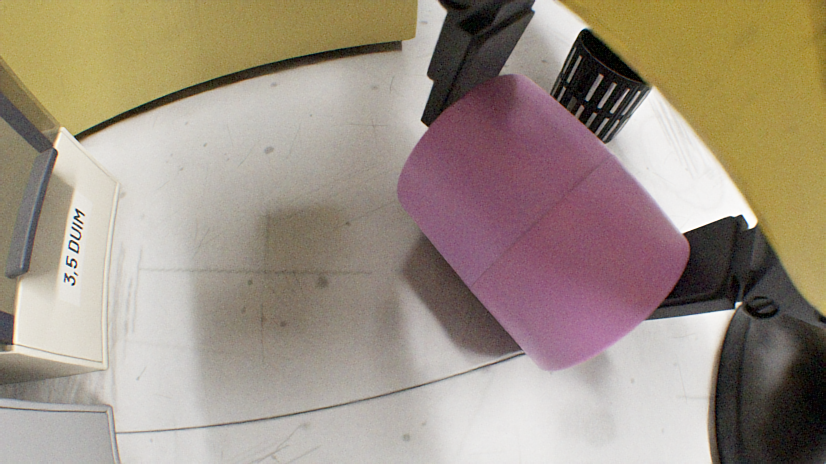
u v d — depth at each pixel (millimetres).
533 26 211
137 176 135
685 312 76
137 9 97
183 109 155
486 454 103
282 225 131
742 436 91
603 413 110
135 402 95
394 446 102
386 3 149
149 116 152
